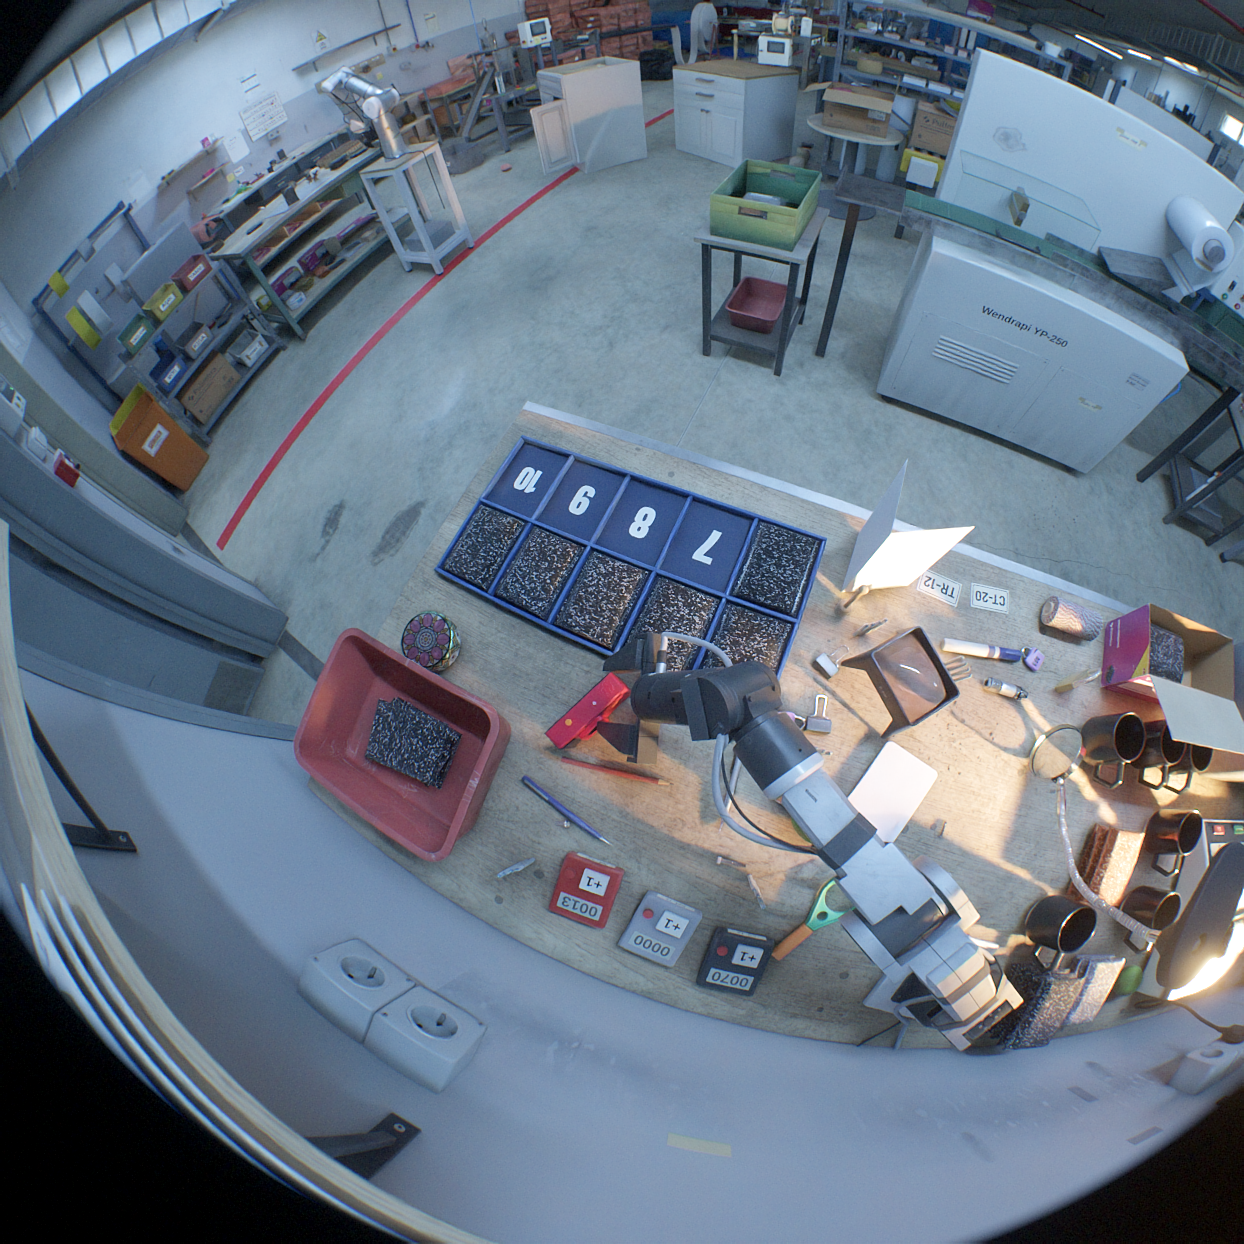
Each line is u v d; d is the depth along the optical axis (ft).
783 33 13.431
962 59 5.890
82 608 1.884
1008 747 1.753
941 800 1.671
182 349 5.287
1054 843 1.482
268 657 4.564
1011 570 2.180
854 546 2.280
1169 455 4.912
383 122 5.476
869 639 2.053
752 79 8.097
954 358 5.073
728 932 1.395
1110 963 0.929
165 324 4.666
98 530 2.096
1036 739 1.754
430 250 7.682
